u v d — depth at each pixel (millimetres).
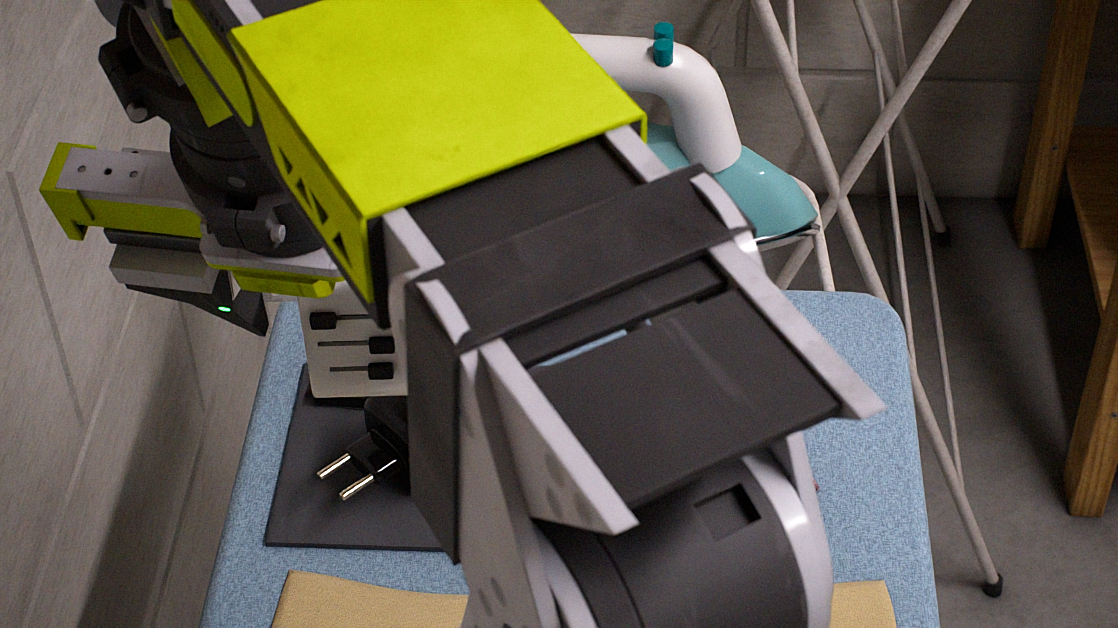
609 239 368
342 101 401
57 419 1017
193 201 603
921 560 914
